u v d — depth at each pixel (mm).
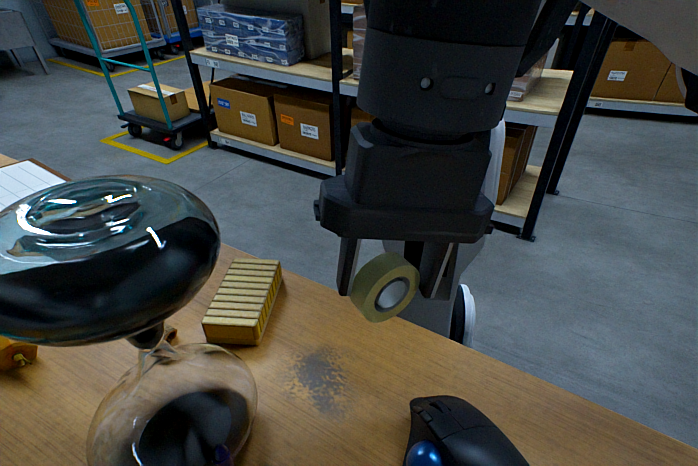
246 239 2143
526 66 508
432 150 254
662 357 1549
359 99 261
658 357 1549
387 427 393
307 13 2341
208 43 2581
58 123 3331
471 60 220
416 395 418
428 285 332
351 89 2152
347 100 2477
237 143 2825
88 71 4328
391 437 386
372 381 430
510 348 1575
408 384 427
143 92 2913
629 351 1567
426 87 230
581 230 2122
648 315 1695
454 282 722
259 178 2641
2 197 719
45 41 4572
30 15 4434
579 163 2646
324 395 419
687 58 275
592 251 1996
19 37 3972
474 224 289
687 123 2983
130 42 4468
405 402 412
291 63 2380
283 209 2355
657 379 1483
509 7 213
